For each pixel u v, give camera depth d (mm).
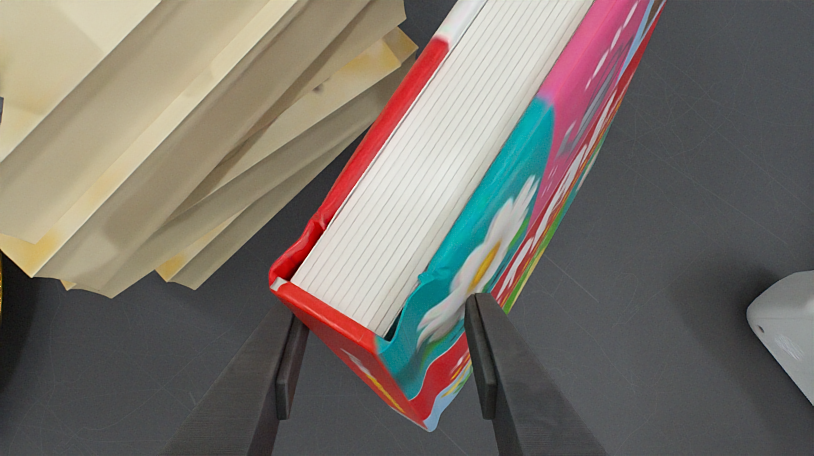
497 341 114
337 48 266
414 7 369
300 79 266
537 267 349
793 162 359
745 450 337
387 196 107
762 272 350
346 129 309
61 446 332
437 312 117
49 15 152
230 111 216
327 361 340
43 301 342
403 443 335
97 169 186
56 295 343
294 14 206
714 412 339
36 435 333
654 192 356
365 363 122
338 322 95
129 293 344
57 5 153
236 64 195
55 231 186
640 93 364
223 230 313
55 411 334
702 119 362
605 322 345
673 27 370
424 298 103
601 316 346
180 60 183
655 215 354
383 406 337
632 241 352
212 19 182
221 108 211
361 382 339
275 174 302
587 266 349
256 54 204
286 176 310
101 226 201
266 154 273
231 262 347
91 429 333
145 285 344
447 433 336
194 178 226
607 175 357
